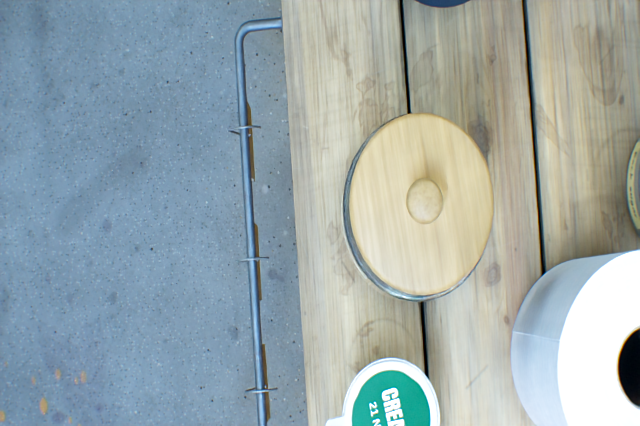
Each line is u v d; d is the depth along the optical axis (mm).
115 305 1989
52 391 1984
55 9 2006
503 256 1130
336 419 1046
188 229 1993
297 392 1984
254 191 1996
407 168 969
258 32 2005
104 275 1991
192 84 2002
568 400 896
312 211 1132
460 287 1129
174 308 1989
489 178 970
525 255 1130
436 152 969
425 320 1128
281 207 1995
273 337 1987
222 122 2000
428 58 1137
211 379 1985
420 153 969
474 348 1127
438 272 967
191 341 1987
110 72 2003
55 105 2001
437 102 1135
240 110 1194
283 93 2001
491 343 1127
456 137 971
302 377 1985
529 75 1150
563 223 1131
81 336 1987
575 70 1136
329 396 1126
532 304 1070
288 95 1135
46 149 1998
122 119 2000
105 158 1998
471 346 1127
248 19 2006
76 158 1998
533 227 1131
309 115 1135
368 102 1135
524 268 1130
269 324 1988
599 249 1130
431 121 971
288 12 1138
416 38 1137
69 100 2001
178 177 1996
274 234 1993
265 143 1998
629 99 1135
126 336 1987
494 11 1138
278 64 2003
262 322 1988
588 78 1136
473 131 1134
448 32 1137
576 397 896
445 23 1138
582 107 1135
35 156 1998
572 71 1136
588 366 897
